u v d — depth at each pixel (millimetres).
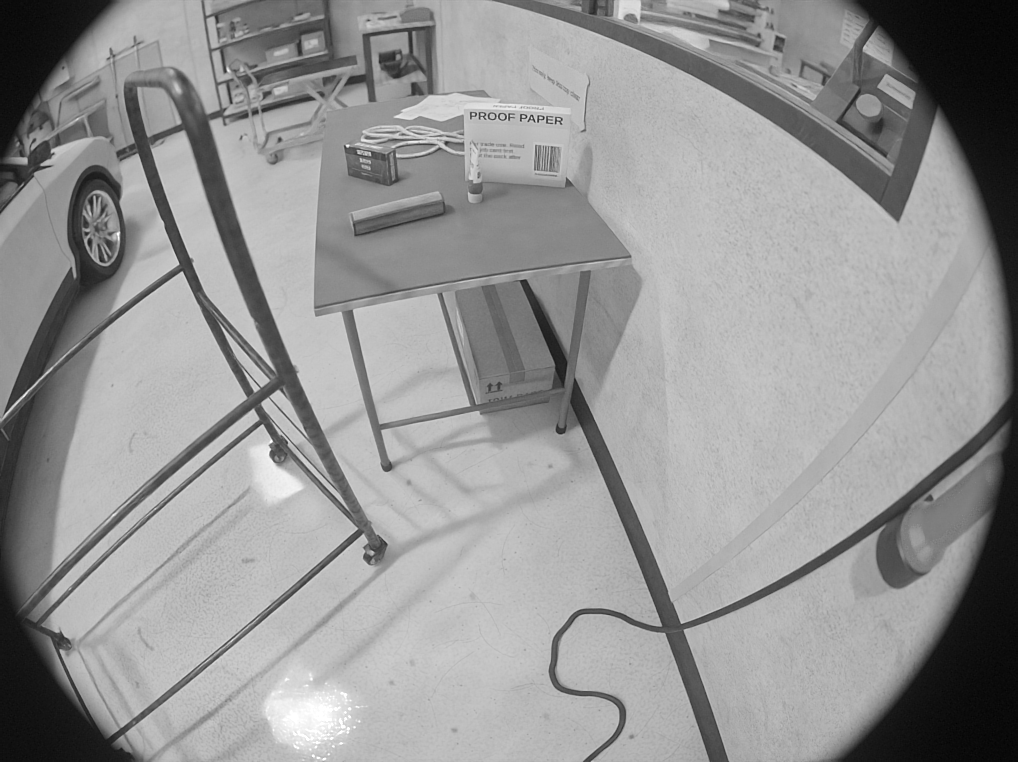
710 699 883
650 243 938
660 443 1069
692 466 938
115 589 1110
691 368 887
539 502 1402
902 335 383
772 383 653
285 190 2683
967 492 231
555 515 1374
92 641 960
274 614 1148
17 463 1363
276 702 971
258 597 1177
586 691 1012
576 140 1146
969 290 267
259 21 3386
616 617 1149
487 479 1454
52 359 1793
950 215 269
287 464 1475
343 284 869
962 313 283
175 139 3824
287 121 3628
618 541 1313
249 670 1024
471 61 1927
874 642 406
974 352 273
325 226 1004
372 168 1101
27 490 1286
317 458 1493
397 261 910
